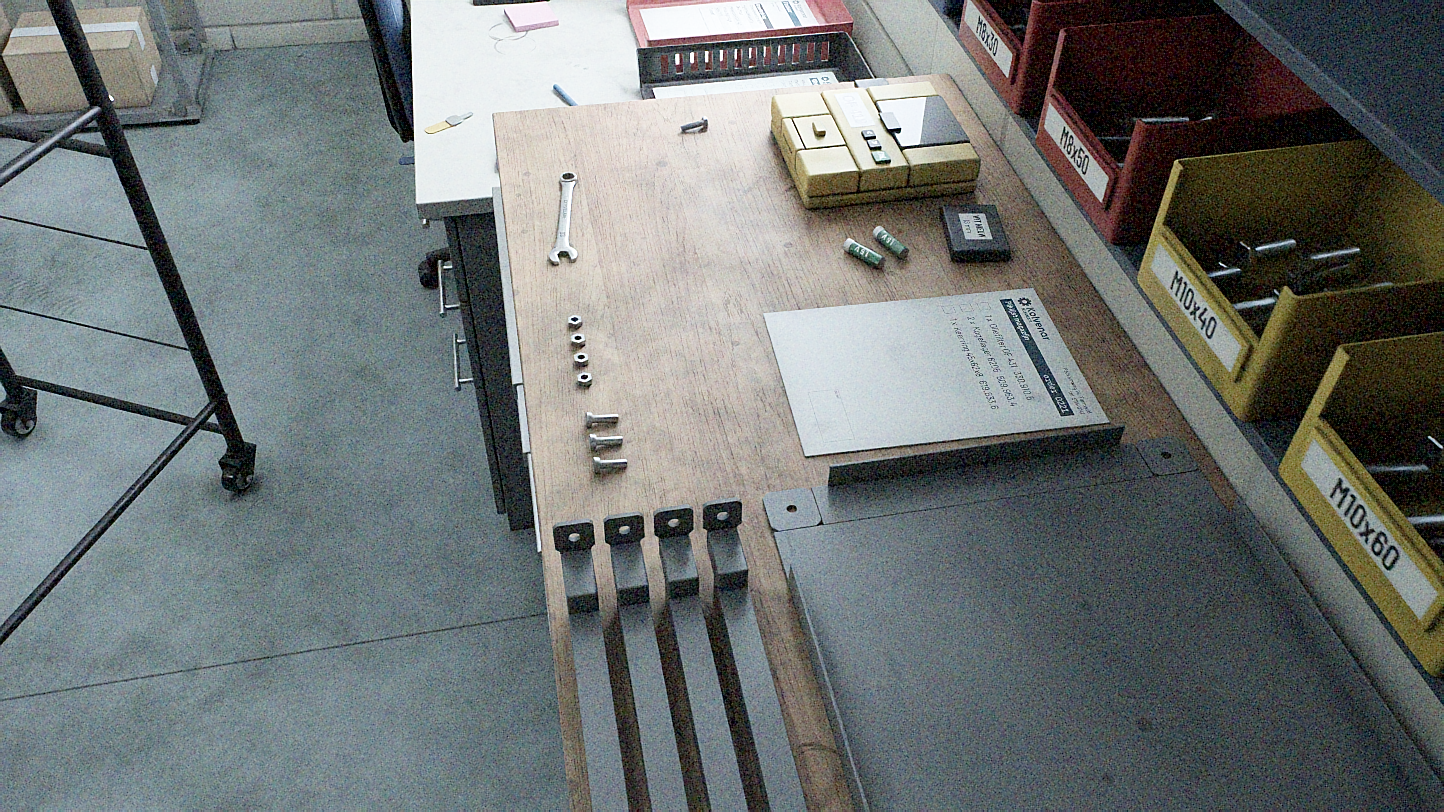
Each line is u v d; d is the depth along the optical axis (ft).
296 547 7.071
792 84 6.252
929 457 3.484
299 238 9.306
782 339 3.975
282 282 8.902
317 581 6.892
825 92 4.880
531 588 6.878
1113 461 3.580
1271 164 2.628
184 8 11.138
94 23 10.451
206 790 5.949
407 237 9.344
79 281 8.863
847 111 4.769
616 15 6.848
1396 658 2.954
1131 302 3.999
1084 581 3.248
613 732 2.810
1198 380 3.657
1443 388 2.269
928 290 4.192
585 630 3.018
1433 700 2.849
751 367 3.880
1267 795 2.803
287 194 9.740
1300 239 2.805
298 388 8.068
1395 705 2.981
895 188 4.556
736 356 3.918
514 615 6.738
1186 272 2.551
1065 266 4.307
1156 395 3.815
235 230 9.366
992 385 3.827
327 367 8.227
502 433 6.620
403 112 7.378
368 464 7.569
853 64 6.203
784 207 4.551
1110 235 2.882
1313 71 2.129
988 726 2.918
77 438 7.694
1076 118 2.977
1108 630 3.132
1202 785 2.817
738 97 5.152
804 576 3.242
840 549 3.313
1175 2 3.187
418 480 7.476
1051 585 3.236
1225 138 2.734
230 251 9.167
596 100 6.147
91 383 8.069
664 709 2.857
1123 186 2.790
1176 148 2.725
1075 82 3.125
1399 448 2.376
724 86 6.224
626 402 3.749
